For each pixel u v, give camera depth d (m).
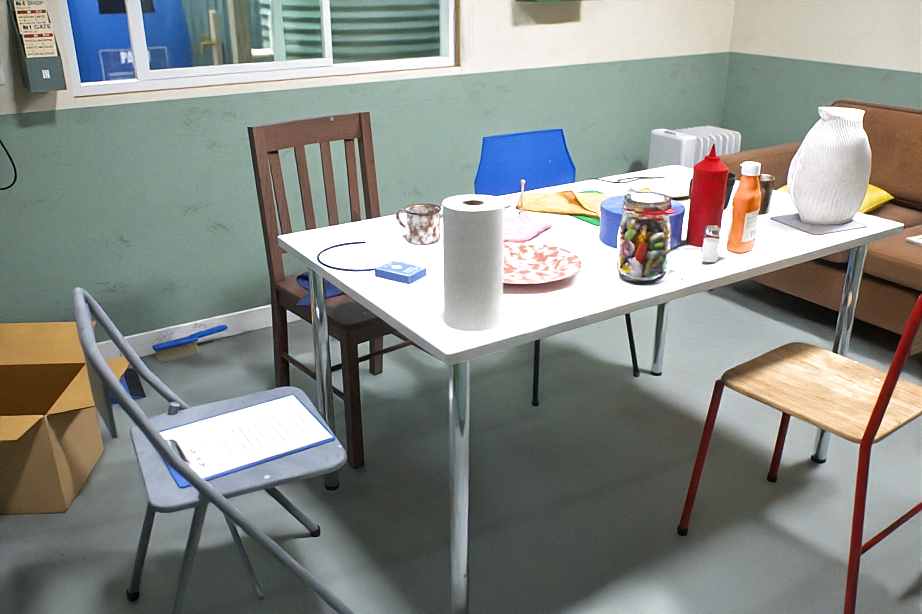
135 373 2.967
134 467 2.420
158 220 2.973
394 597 1.925
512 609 1.889
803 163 2.073
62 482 2.194
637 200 1.699
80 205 2.813
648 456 2.467
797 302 3.563
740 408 2.728
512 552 2.070
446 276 1.523
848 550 2.071
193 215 3.036
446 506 2.245
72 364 2.380
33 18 2.488
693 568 2.013
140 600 1.917
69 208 2.797
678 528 2.129
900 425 1.759
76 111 2.712
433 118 3.452
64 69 2.653
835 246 2.001
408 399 2.790
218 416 1.785
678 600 1.913
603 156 4.038
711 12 4.117
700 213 1.947
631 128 4.078
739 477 2.365
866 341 3.200
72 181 2.775
